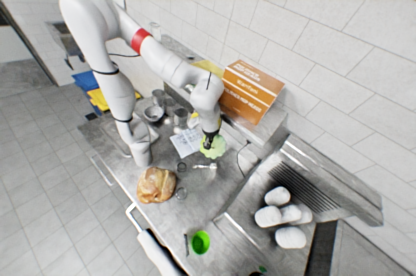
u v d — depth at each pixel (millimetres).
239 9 594
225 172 934
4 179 1370
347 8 415
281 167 594
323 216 579
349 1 406
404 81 413
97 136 898
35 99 1972
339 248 650
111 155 845
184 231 696
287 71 592
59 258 1141
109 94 446
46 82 2105
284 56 573
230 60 733
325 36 471
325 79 526
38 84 2055
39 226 1227
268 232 562
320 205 562
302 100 610
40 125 1765
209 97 358
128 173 804
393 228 628
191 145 987
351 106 516
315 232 800
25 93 1996
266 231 562
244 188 651
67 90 2185
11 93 1914
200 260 643
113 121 983
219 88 381
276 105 687
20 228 1196
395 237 641
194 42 823
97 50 348
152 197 693
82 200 1399
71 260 1148
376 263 645
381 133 500
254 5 554
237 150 1041
